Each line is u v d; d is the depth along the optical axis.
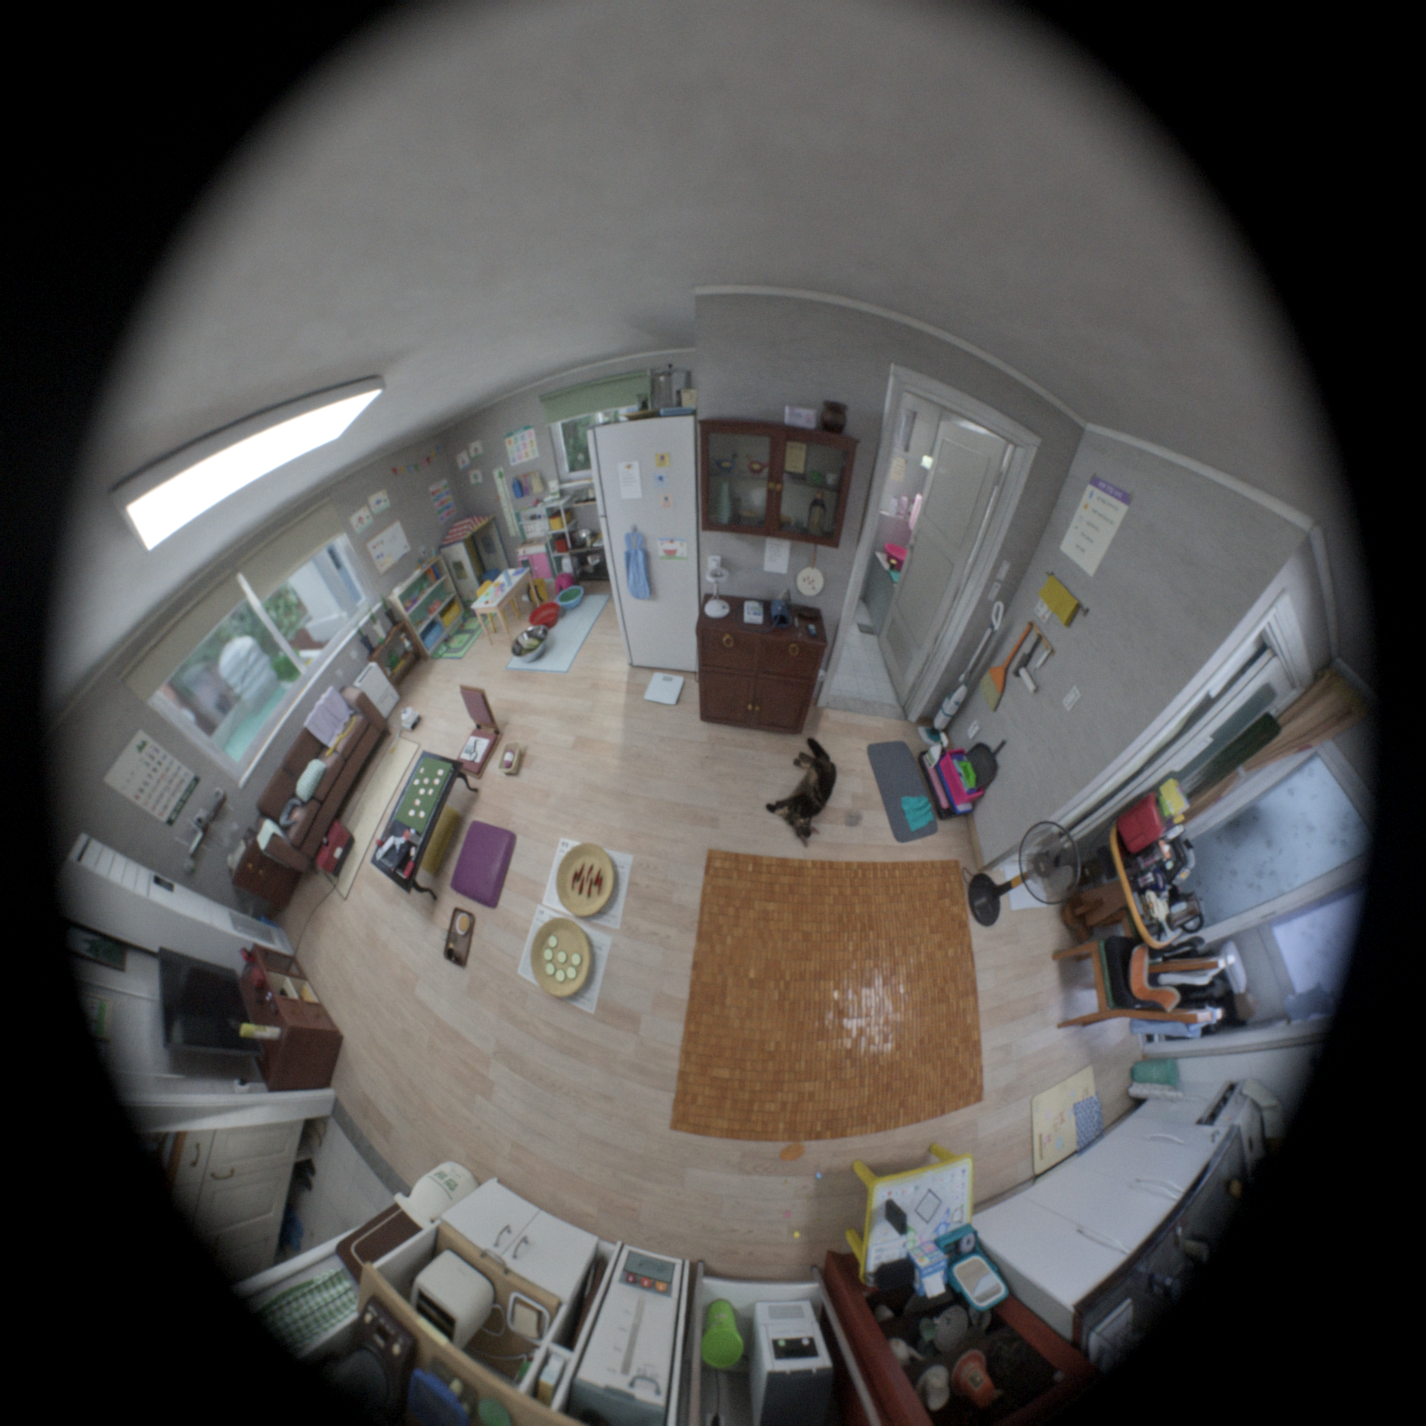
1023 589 1.278
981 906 1.378
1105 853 1.090
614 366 2.169
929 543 1.877
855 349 0.856
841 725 2.321
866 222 0.277
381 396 0.669
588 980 1.321
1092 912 1.005
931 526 1.820
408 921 1.302
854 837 1.796
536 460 2.883
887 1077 0.963
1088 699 0.817
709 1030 1.203
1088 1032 0.675
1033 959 1.107
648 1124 0.907
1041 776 1.122
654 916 1.553
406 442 1.986
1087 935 0.984
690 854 1.769
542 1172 0.673
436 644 3.114
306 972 0.801
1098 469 0.571
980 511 1.247
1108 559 0.629
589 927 1.493
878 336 0.783
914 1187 0.486
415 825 1.424
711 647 1.816
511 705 2.461
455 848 1.669
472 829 1.719
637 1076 1.051
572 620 3.183
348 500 1.535
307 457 0.592
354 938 1.104
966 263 0.259
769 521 1.376
